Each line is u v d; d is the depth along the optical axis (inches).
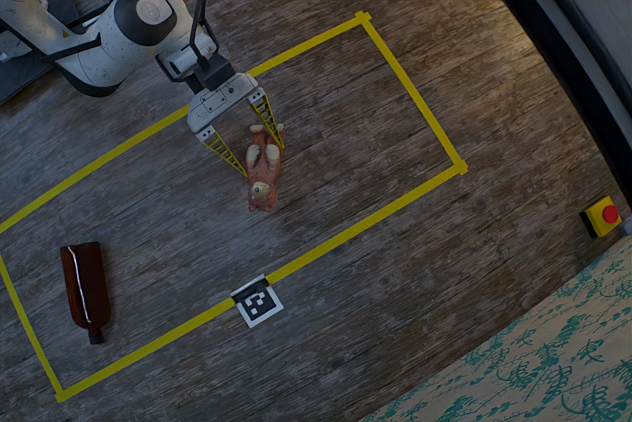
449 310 40.31
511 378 28.96
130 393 39.31
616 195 41.64
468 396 30.57
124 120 42.55
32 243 41.04
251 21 43.81
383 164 41.97
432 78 43.05
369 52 43.37
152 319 40.20
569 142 42.31
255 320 40.22
